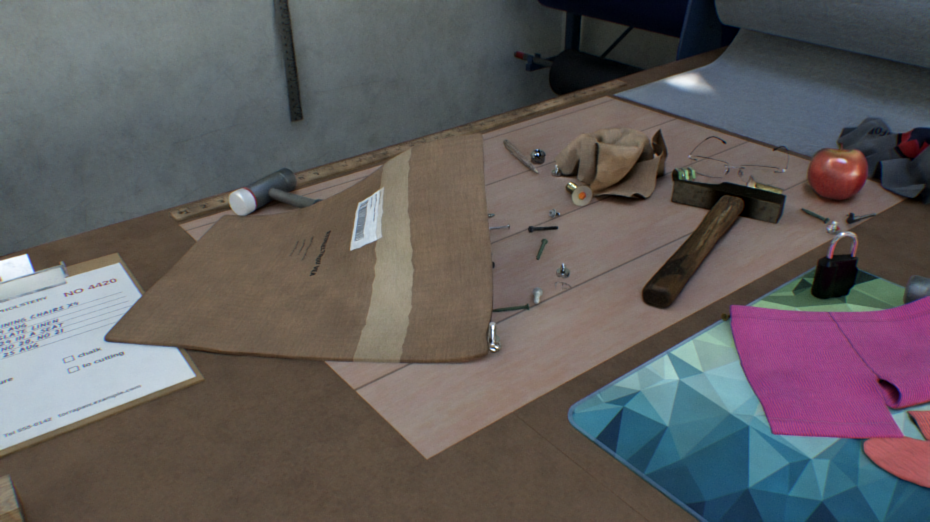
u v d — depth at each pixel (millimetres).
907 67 1478
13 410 769
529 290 942
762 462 696
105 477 696
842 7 1429
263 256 1014
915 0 1332
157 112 2765
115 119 2689
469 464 699
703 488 670
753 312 877
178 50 2730
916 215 1092
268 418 756
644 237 1050
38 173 2606
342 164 1269
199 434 740
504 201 1152
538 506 658
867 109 1448
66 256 1035
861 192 1155
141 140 2767
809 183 1141
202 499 672
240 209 1116
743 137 1347
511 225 1087
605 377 800
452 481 682
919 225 1067
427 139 1358
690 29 1727
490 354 834
